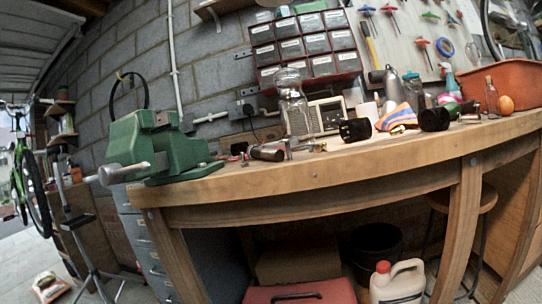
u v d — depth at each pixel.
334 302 0.513
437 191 0.582
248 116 0.916
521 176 0.309
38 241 1.750
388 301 0.427
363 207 0.328
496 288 0.365
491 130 0.226
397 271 0.500
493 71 0.293
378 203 0.322
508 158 0.244
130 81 1.027
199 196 0.343
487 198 0.380
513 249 0.295
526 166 0.283
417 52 0.714
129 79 1.047
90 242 1.122
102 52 1.079
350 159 0.289
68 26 0.755
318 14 0.697
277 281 0.743
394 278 0.476
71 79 1.195
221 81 0.942
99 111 1.135
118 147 0.251
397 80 0.615
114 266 1.274
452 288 0.295
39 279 0.651
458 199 0.288
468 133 0.241
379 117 0.695
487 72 0.320
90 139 1.191
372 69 0.773
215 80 0.947
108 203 1.229
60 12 0.566
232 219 0.376
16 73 0.680
